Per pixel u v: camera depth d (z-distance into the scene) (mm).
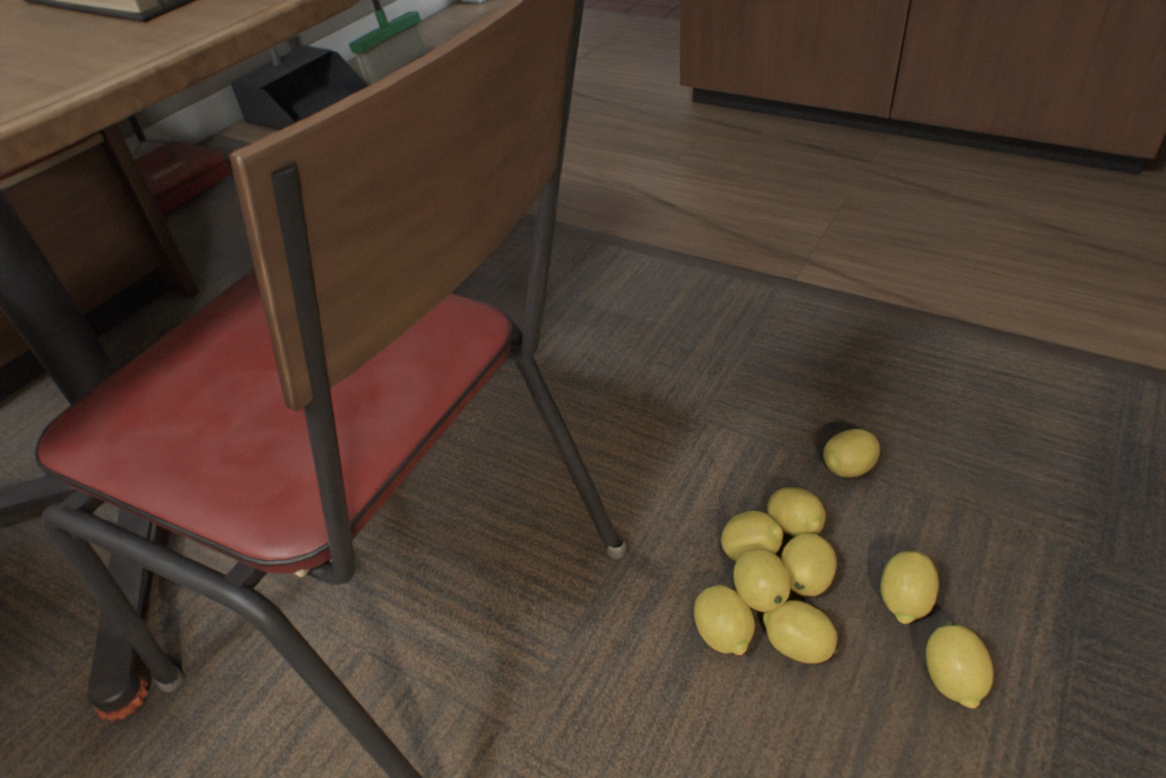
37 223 1512
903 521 1264
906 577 1107
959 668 1019
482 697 1096
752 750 1026
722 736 1040
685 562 1231
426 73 475
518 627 1169
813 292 1694
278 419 823
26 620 1230
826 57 2061
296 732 1077
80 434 840
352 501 762
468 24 2972
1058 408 1419
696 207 1972
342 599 1221
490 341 919
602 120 2345
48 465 827
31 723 1113
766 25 2084
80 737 1093
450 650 1149
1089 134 1883
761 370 1533
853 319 1627
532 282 867
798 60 2099
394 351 895
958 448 1366
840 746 1023
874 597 1172
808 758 1015
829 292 1690
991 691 1064
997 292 1661
